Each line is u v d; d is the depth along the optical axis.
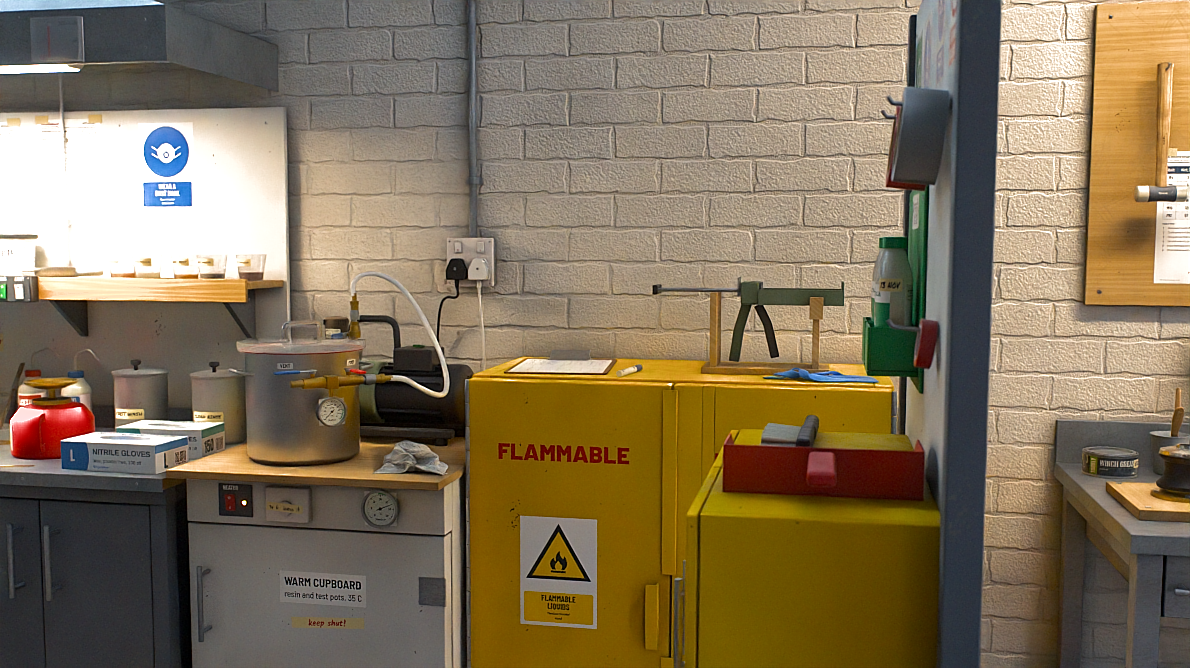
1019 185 2.660
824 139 2.739
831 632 1.280
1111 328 2.647
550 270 2.900
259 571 2.504
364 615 2.463
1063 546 2.671
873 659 1.273
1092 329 2.656
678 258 2.833
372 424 2.933
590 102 2.843
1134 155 2.589
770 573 1.288
